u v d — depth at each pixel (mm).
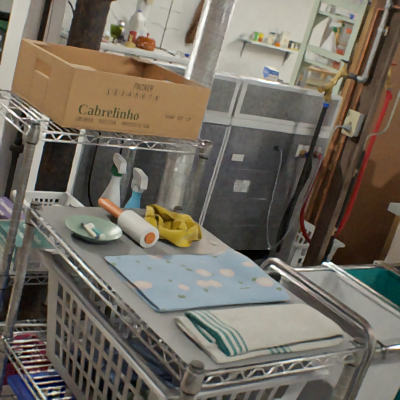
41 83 2004
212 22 2662
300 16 8917
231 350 1246
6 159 2537
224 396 2693
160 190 2830
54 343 1712
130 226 1650
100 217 1746
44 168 2476
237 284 1563
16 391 1743
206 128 3024
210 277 1563
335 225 3390
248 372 2914
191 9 7971
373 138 3390
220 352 1248
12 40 2452
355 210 3993
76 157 2745
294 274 1706
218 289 1512
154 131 2096
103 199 1770
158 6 7718
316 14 4241
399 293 2036
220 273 1600
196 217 3200
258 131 3200
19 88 2113
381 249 3843
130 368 1398
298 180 3483
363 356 1596
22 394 1735
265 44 8453
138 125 2053
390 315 1782
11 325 1781
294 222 3594
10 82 2450
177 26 7960
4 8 5849
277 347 1329
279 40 8722
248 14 8447
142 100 2026
